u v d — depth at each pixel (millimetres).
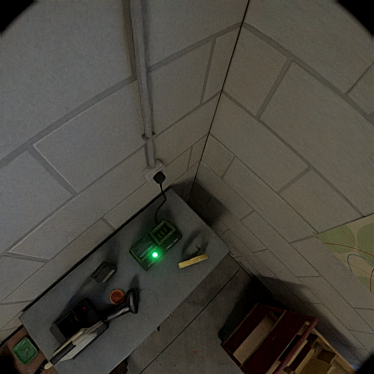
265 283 1631
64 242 659
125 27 294
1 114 251
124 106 424
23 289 667
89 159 463
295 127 576
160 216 967
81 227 674
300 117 544
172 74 456
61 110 322
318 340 1062
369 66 346
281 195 816
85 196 561
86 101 346
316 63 424
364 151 465
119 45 311
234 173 962
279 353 915
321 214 713
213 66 549
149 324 808
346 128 466
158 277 875
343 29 336
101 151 475
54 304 797
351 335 1076
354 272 750
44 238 552
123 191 712
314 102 487
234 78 623
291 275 1196
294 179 711
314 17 361
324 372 873
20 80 240
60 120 335
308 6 353
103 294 831
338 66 393
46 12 201
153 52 370
